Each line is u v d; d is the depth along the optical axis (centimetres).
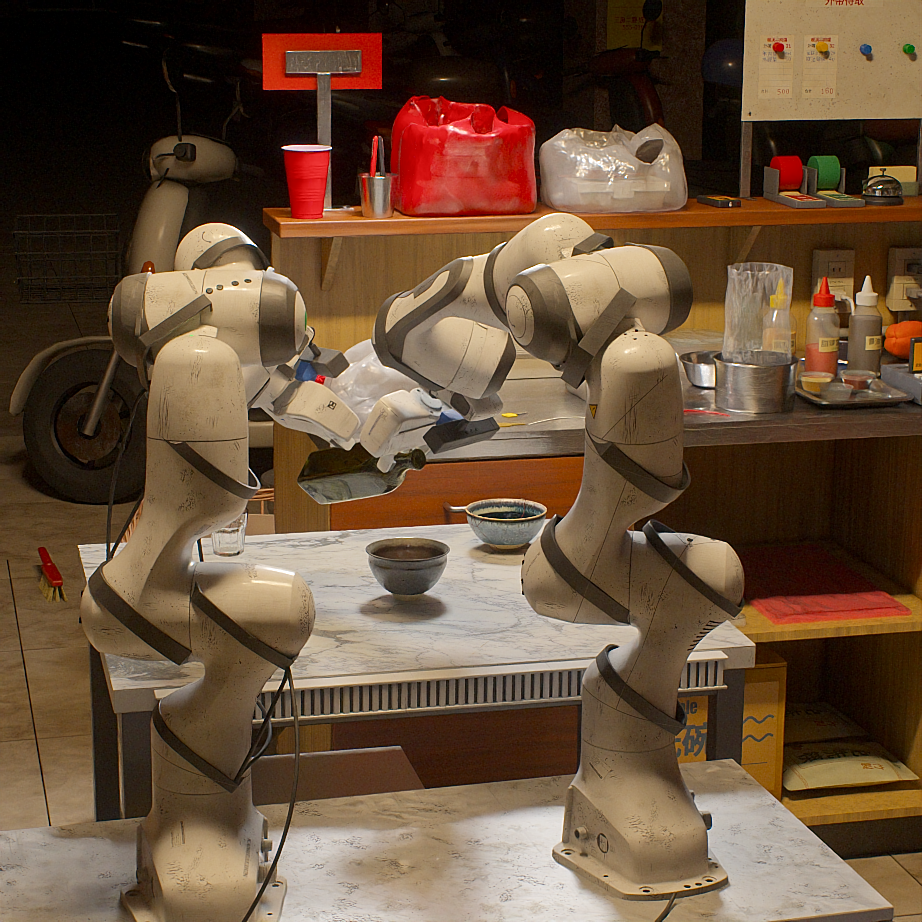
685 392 400.5
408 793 281.9
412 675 285.3
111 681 281.3
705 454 440.8
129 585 239.9
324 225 396.7
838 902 251.4
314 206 398.4
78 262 1116.3
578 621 257.0
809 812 403.1
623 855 254.4
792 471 446.2
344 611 310.6
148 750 282.1
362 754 346.7
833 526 449.4
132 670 285.5
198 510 238.1
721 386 386.1
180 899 239.3
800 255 435.8
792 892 253.9
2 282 1053.2
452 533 350.6
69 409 648.6
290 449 401.6
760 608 405.1
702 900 251.6
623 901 251.2
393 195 401.1
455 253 419.1
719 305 434.2
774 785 406.5
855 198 422.0
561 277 246.1
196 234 253.9
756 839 268.5
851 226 436.9
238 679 241.3
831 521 450.3
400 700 284.5
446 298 269.6
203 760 243.0
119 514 643.6
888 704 427.6
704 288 432.6
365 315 417.7
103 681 343.5
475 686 286.4
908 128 767.4
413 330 278.9
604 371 244.5
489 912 248.2
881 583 421.0
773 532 448.3
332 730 374.1
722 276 432.9
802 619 398.9
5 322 948.9
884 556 426.0
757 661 401.6
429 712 289.8
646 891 252.7
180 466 237.6
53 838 267.3
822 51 428.0
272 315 244.1
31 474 689.2
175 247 630.1
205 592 240.0
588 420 248.4
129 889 251.1
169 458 237.9
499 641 298.1
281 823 272.3
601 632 302.2
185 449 237.1
